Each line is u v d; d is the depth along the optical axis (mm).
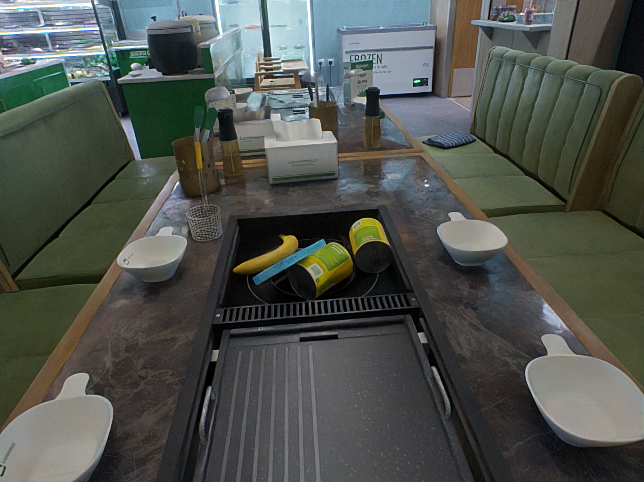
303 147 1148
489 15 4107
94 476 465
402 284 812
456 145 2397
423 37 5350
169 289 768
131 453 487
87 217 1820
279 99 2229
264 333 671
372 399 555
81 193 1920
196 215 1034
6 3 5278
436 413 532
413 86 5625
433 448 491
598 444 430
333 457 487
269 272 714
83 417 499
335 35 5853
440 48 5499
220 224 955
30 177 1582
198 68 2926
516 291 716
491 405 521
